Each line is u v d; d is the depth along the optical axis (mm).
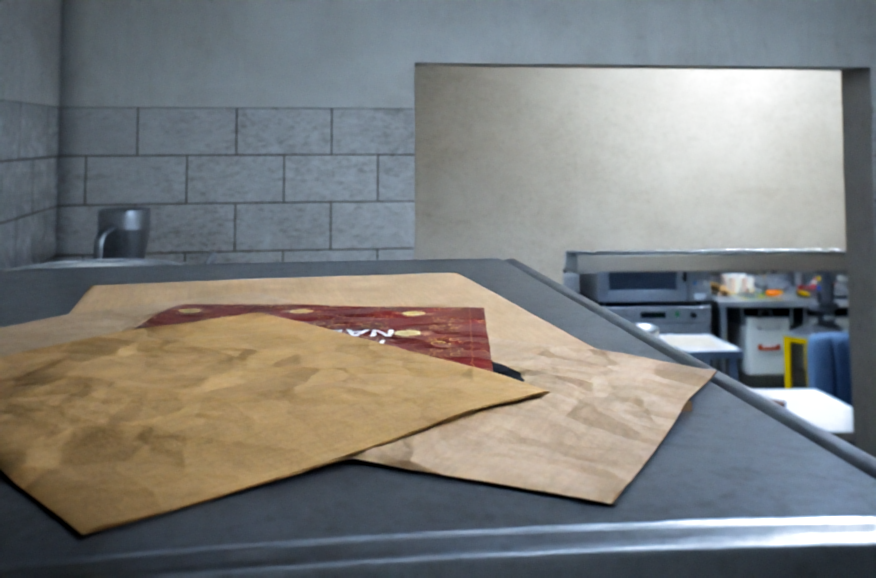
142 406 420
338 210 2132
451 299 717
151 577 286
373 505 333
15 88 1727
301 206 2122
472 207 3404
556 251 3435
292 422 400
